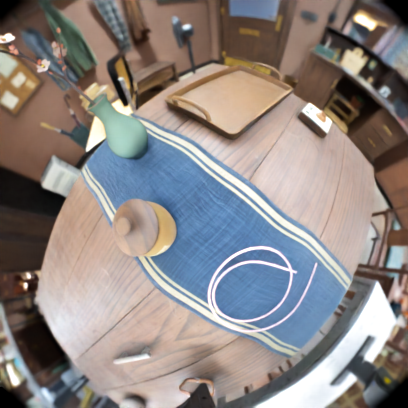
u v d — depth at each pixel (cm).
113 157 26.0
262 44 81.4
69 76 41.9
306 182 20.2
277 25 44.4
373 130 41.6
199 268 19.0
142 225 13.0
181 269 19.1
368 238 66.0
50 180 76.4
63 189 97.0
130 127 17.2
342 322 11.1
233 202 20.8
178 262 19.5
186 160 23.3
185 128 25.5
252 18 49.4
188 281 18.6
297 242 17.9
